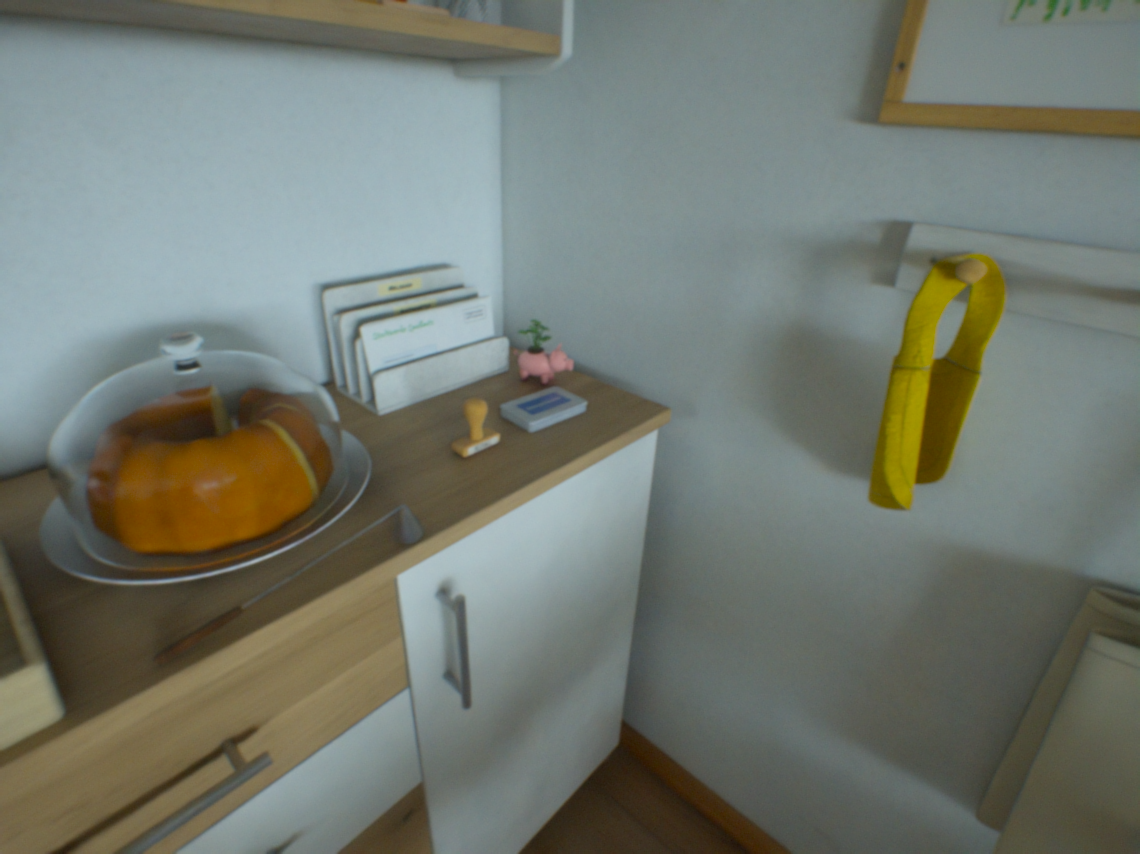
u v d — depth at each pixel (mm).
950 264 556
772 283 751
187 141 668
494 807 910
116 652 443
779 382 789
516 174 986
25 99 559
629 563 967
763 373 800
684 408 909
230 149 702
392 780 690
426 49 734
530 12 753
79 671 427
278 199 762
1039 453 615
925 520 717
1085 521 606
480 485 663
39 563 523
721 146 738
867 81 611
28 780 375
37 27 549
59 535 537
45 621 466
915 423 605
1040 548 642
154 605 486
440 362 849
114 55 596
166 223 680
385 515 608
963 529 691
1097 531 602
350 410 813
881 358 691
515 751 897
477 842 908
